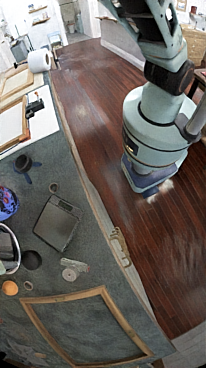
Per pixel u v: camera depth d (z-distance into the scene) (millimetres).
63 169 388
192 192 1101
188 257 812
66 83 2090
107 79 2036
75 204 336
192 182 1148
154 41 195
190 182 1150
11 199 299
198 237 887
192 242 876
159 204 1089
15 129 483
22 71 805
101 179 1247
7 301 166
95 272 245
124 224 1035
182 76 275
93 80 2052
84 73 2207
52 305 186
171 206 1067
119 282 228
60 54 2949
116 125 1540
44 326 134
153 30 163
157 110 408
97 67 2289
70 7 3659
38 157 414
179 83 292
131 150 587
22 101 577
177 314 504
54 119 483
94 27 3185
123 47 2260
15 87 682
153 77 337
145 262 852
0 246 120
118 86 1915
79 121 1616
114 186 1205
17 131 476
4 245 125
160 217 1032
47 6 2055
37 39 2800
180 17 1750
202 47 1855
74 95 1887
